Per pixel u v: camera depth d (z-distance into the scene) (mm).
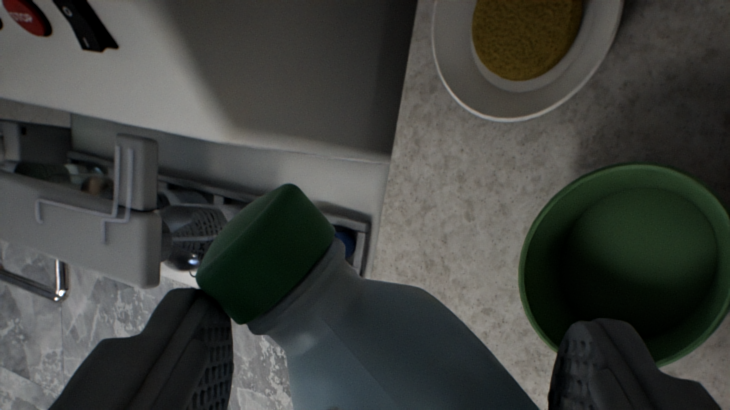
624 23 337
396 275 449
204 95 333
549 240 357
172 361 94
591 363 110
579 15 335
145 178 445
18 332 2260
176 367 93
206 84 330
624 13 336
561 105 364
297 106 398
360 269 565
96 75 357
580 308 386
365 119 473
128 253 467
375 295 118
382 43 459
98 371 90
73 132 712
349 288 116
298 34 377
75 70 362
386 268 451
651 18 331
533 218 390
